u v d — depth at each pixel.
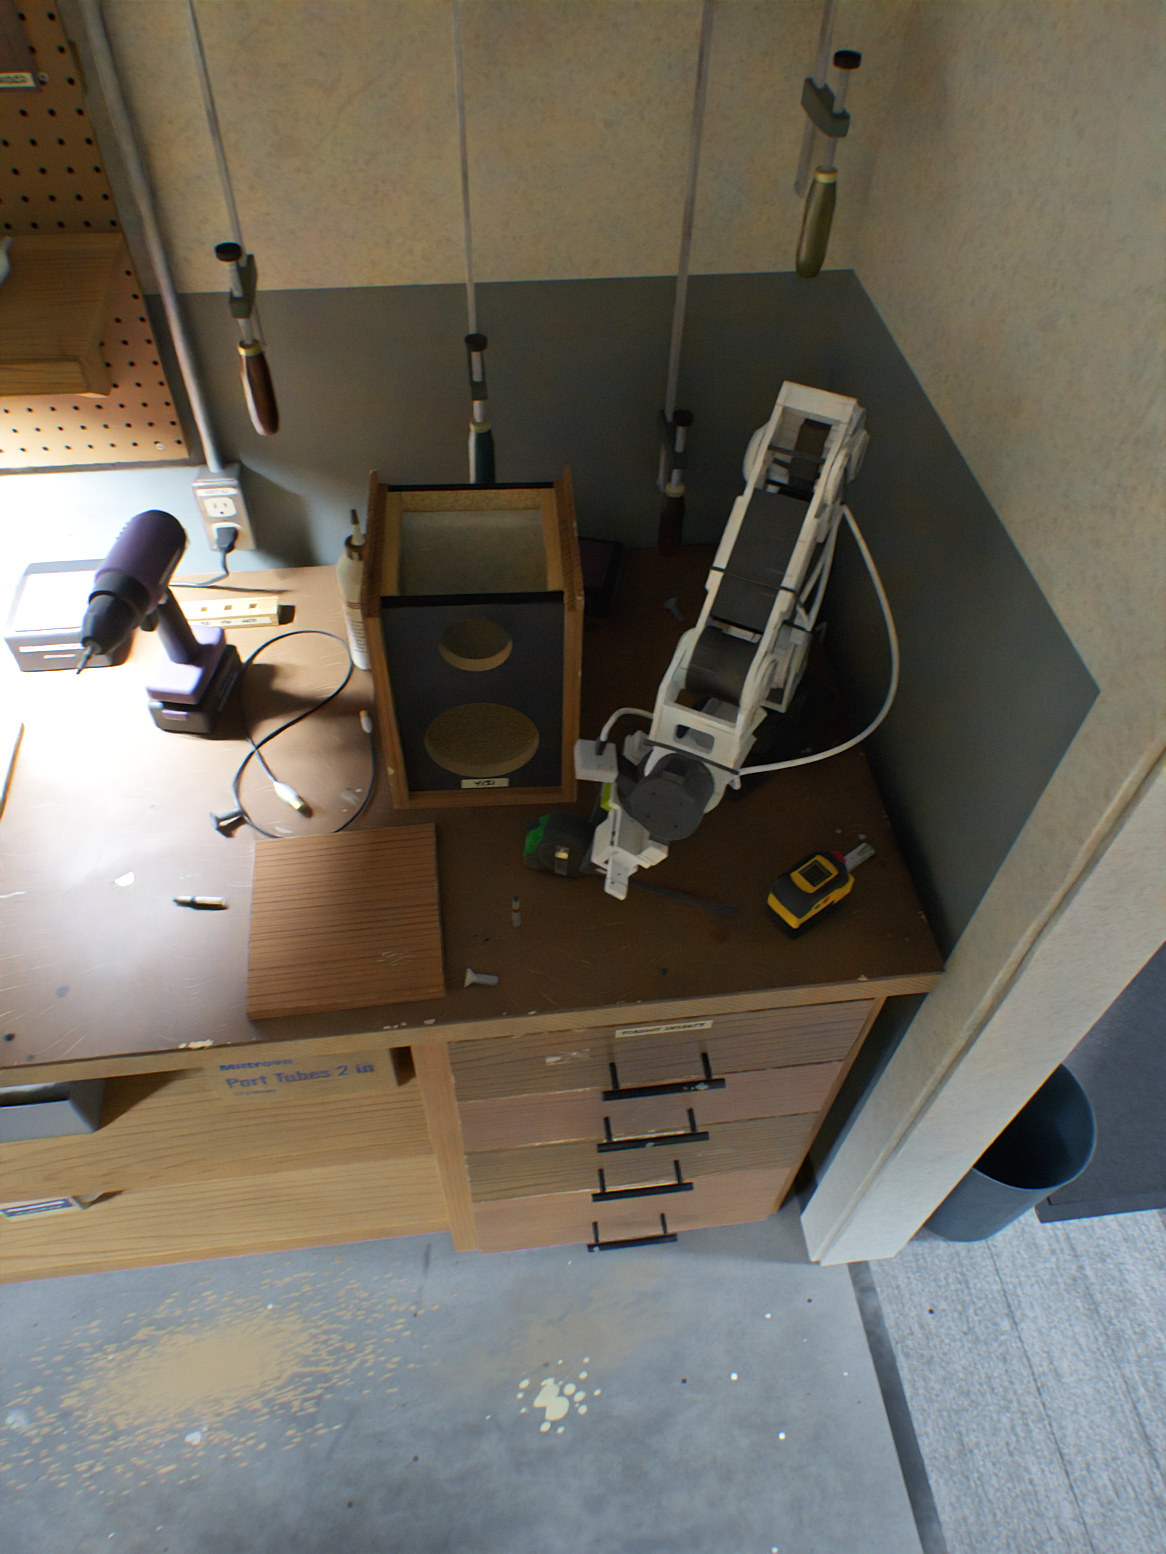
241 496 1.336
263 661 1.333
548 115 1.093
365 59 1.036
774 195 1.182
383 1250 1.715
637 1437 1.562
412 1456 1.540
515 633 1.019
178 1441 1.544
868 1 1.051
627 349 1.300
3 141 1.027
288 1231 1.586
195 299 1.191
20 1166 1.322
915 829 1.206
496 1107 1.216
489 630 1.215
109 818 1.176
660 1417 1.578
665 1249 1.726
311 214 1.138
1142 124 0.731
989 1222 1.645
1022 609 0.938
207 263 1.163
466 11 1.016
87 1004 1.037
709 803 0.957
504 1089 1.181
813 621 1.076
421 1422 1.567
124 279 1.138
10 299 1.010
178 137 1.067
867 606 1.295
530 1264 1.707
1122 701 0.782
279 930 1.075
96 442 1.277
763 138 1.135
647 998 1.055
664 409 1.370
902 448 1.159
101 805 1.187
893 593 1.214
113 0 0.976
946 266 1.027
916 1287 1.699
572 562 1.023
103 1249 1.564
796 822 1.196
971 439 1.005
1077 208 0.812
